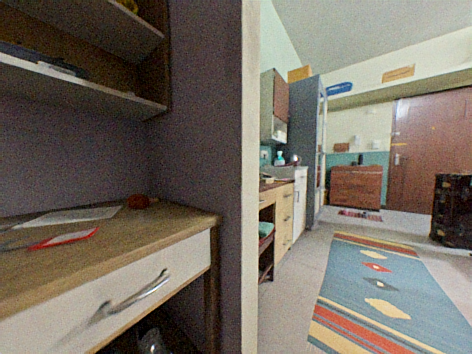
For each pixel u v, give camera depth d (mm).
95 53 649
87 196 655
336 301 981
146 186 844
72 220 451
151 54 683
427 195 2648
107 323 275
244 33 429
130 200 557
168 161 705
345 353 710
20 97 510
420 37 2482
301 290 1073
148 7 674
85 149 644
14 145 508
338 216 2617
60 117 585
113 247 302
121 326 292
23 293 193
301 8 2014
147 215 496
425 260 1402
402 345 740
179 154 646
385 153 2938
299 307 945
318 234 1940
